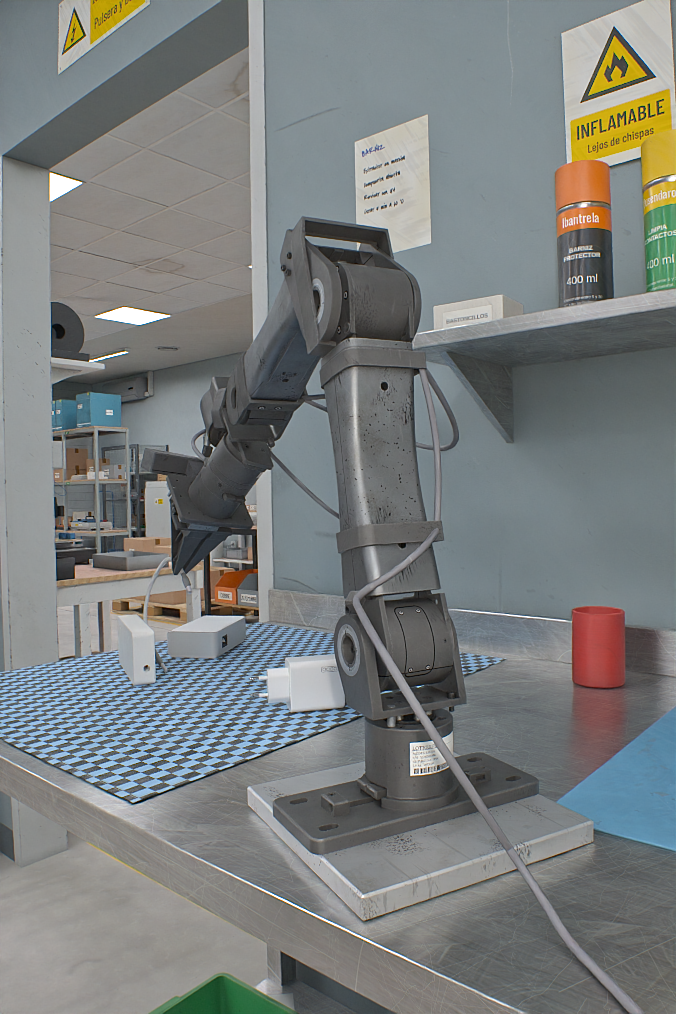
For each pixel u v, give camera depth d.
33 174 2.209
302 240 0.577
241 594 6.012
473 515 1.124
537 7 1.028
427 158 1.159
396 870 0.436
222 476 0.847
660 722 0.739
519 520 1.074
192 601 2.788
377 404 0.553
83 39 1.826
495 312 0.931
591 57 0.976
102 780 0.621
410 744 0.499
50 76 1.943
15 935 1.816
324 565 1.327
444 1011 0.360
